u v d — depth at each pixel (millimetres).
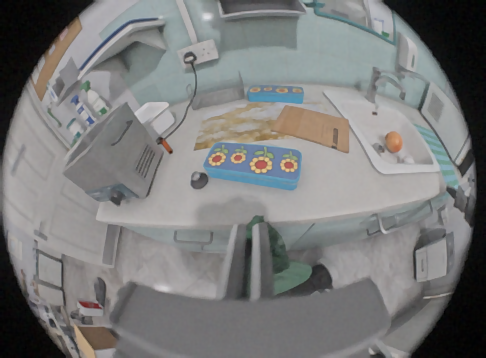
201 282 1002
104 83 407
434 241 367
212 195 311
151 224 313
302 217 251
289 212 261
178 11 211
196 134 431
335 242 737
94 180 252
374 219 368
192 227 306
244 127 398
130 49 304
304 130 346
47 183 484
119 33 131
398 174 231
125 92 502
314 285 691
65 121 479
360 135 301
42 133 339
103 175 235
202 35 333
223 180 324
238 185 310
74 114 476
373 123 425
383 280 649
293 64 434
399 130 371
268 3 195
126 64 364
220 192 310
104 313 856
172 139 450
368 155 272
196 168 358
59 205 622
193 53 371
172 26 270
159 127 456
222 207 293
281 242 215
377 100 379
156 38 278
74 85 291
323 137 324
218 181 325
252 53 412
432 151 206
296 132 347
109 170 226
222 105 494
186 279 1029
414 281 458
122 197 305
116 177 247
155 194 347
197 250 928
